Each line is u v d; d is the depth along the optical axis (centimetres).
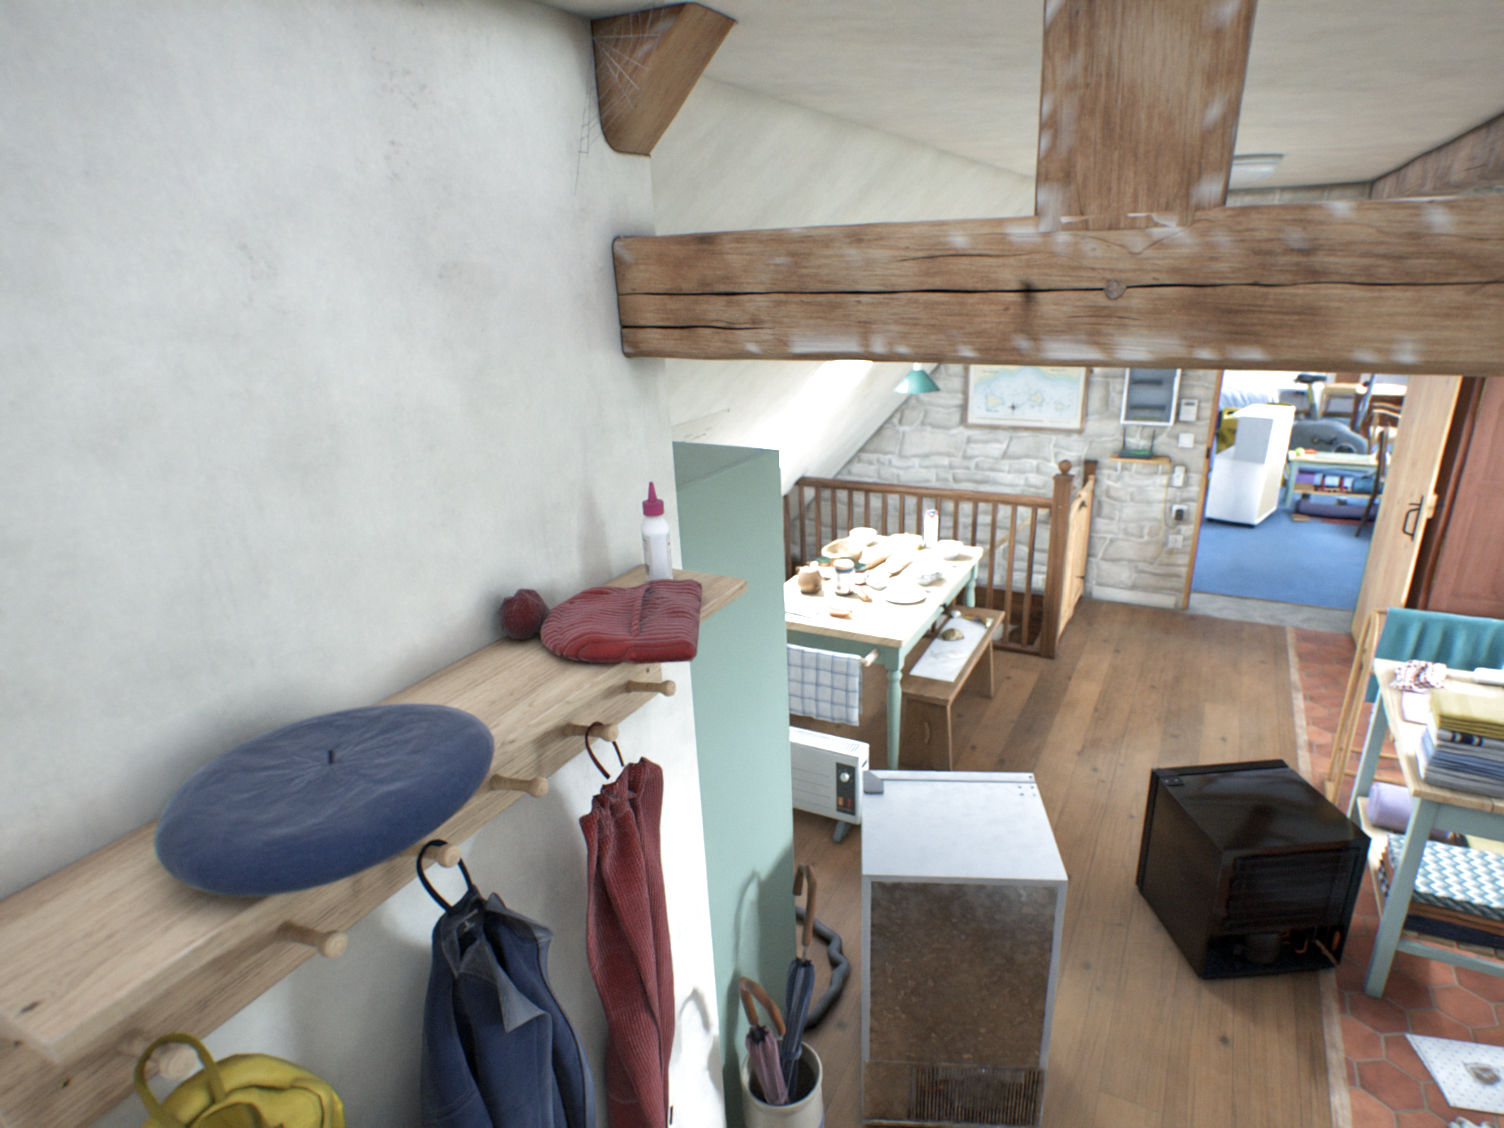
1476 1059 250.2
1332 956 285.0
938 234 99.2
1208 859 268.1
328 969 93.8
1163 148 86.8
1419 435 434.0
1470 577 450.7
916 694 376.1
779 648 200.6
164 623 73.9
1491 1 114.1
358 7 81.7
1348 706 362.8
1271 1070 249.7
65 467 66.0
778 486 189.0
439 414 96.7
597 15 107.3
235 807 68.4
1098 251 92.6
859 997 278.8
